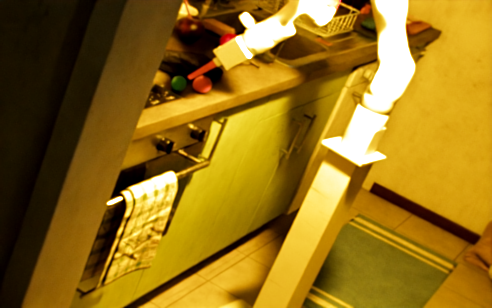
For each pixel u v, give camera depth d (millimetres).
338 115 3760
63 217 1539
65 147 1462
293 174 3716
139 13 1395
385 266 4015
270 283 2926
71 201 1533
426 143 4524
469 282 4153
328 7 2407
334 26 3729
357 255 4022
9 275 1579
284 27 2400
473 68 4338
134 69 1474
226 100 2624
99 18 1376
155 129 2339
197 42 2996
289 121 3322
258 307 2967
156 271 3003
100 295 2721
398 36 2611
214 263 3581
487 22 4260
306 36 3483
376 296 3753
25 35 1467
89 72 1407
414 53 4149
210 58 2894
